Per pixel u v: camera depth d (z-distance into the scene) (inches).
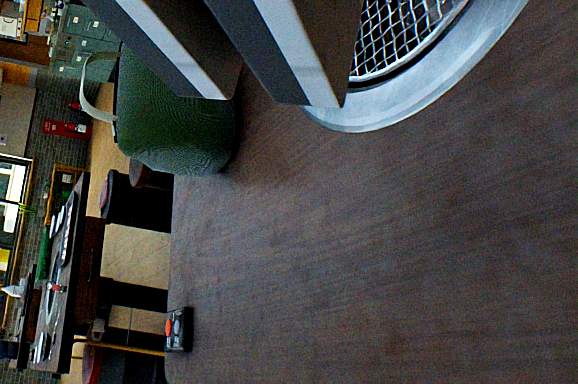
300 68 2.16
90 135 325.61
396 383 14.89
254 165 26.46
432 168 15.09
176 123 28.46
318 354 18.58
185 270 33.31
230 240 27.57
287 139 23.66
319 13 2.02
